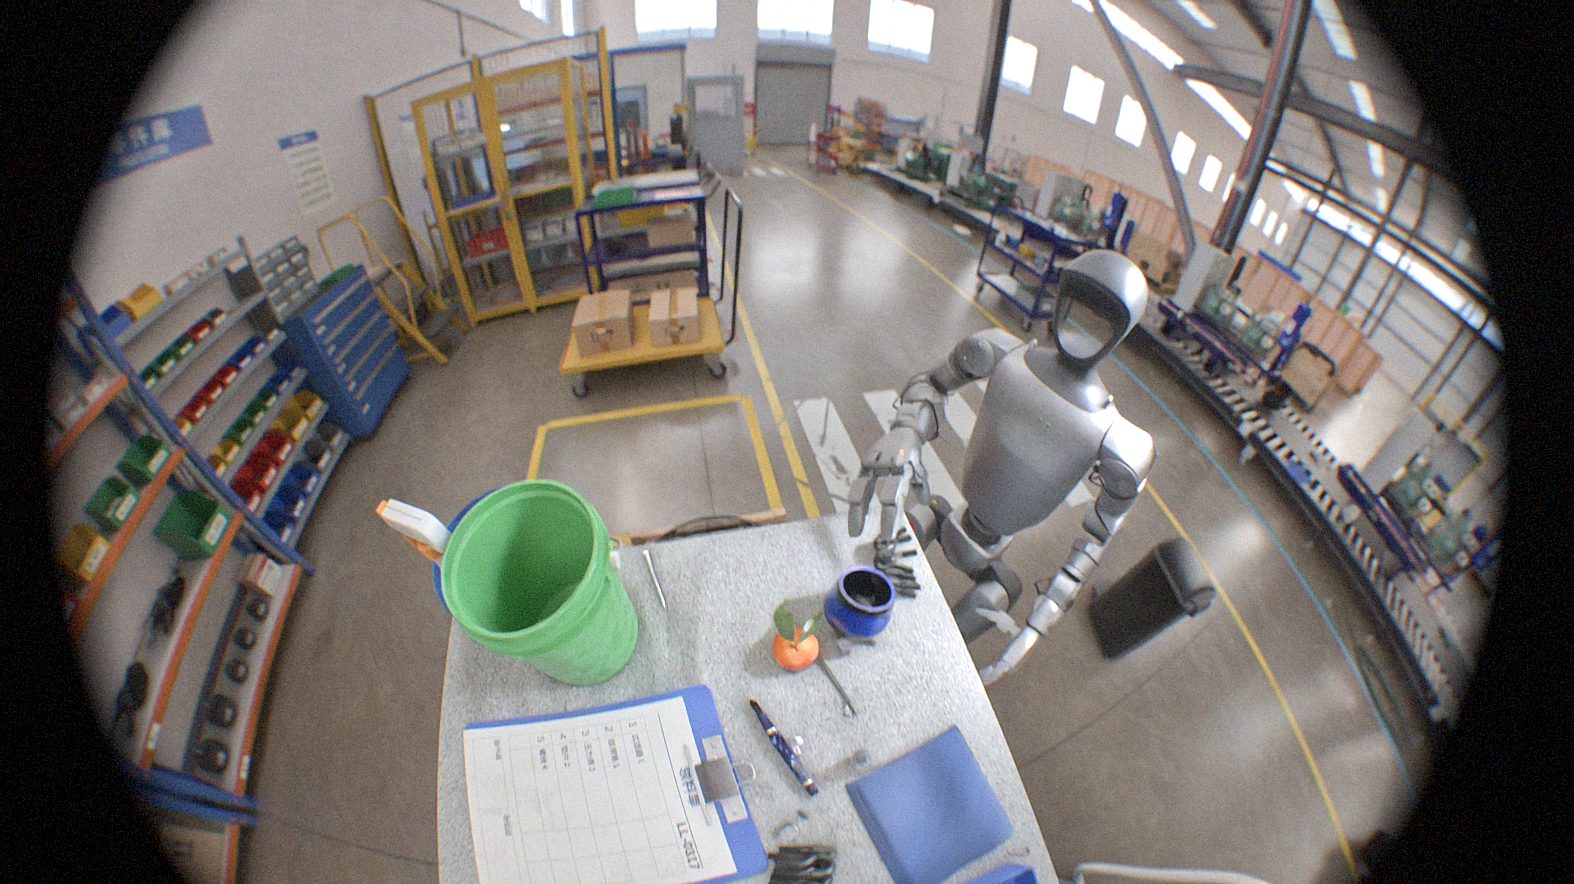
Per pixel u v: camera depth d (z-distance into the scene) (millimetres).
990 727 394
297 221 1324
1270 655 1025
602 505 1702
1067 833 783
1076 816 818
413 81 1716
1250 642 1105
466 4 2475
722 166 6905
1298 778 568
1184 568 955
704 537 585
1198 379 2409
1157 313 3275
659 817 321
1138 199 5822
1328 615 1053
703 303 2537
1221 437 2241
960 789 329
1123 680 1134
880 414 2174
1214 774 758
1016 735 1060
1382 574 877
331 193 1575
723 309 2940
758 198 5648
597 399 2195
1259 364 1963
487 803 294
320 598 1158
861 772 368
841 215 5074
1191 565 960
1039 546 1603
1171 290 4946
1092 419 463
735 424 2082
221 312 795
